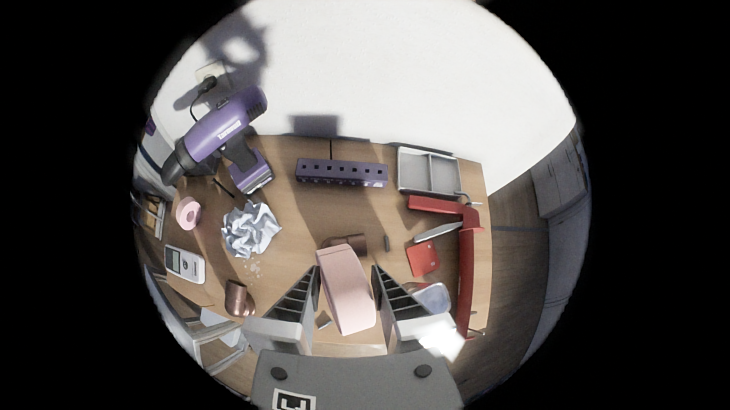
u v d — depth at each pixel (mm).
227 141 238
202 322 707
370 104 334
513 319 1127
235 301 250
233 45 177
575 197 875
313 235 365
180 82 192
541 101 207
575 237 901
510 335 1068
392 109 341
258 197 375
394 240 378
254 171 329
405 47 213
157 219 976
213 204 357
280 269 337
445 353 1030
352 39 207
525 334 1053
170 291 877
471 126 348
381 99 320
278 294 321
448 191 423
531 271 1292
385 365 52
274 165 401
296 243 356
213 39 137
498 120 310
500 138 359
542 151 347
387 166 395
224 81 242
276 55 224
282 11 141
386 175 387
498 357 983
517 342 1026
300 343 62
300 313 82
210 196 361
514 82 207
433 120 354
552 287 1117
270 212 357
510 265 1294
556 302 906
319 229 370
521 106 251
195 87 234
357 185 402
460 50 193
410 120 364
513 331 1082
